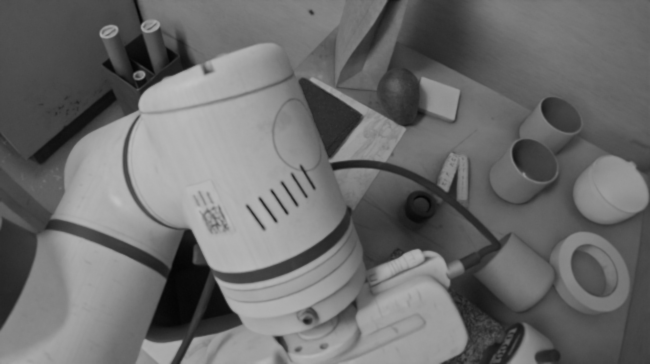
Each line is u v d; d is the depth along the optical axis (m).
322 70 0.750
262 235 0.216
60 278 0.228
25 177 1.535
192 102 0.208
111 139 0.286
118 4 1.498
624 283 0.489
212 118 0.209
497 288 0.469
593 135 0.759
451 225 0.572
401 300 0.260
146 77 1.564
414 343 0.264
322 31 1.067
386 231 0.565
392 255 0.503
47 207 1.463
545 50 0.716
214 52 1.482
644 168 0.723
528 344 0.289
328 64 0.760
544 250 0.547
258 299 0.223
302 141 0.229
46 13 1.248
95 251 0.245
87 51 1.484
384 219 0.577
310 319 0.224
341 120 0.670
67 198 0.274
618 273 0.498
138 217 0.266
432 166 0.633
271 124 0.217
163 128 0.219
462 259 0.280
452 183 0.614
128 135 0.268
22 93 1.317
